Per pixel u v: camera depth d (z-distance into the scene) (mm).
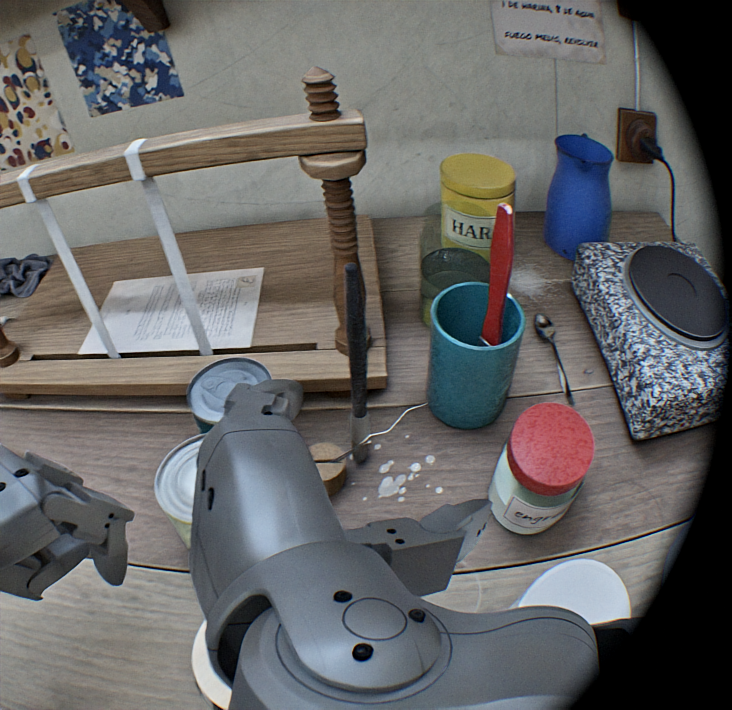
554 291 480
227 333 532
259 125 349
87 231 846
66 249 475
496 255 332
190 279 627
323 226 640
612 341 348
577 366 395
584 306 418
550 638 68
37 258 848
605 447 318
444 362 375
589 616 176
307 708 72
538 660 63
